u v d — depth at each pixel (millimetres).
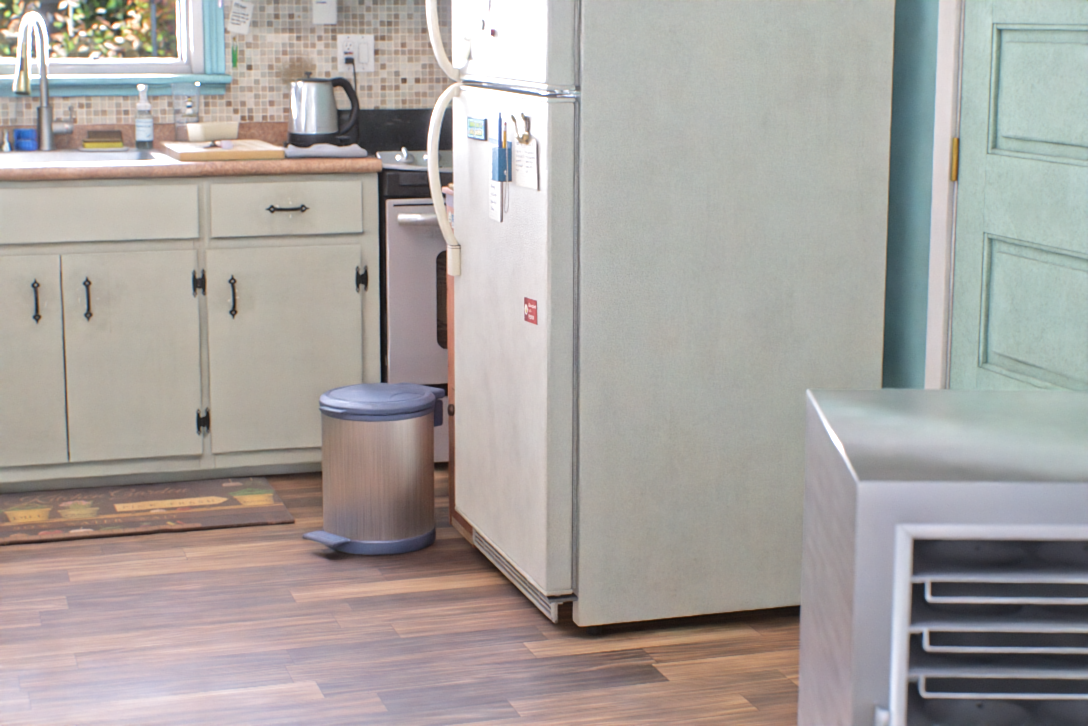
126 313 5302
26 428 5274
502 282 4262
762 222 4076
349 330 5500
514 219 4148
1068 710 2081
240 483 5435
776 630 4187
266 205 5367
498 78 4216
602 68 3911
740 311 4096
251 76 5905
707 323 4078
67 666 3945
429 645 4082
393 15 6005
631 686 3837
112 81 5726
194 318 5361
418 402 4737
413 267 5486
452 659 3994
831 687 2143
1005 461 2025
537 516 4098
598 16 3890
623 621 4139
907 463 2015
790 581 4243
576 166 3938
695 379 4091
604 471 4064
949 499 1936
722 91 3998
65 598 4401
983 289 3955
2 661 3974
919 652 2074
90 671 3916
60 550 4791
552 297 3963
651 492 4105
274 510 5142
